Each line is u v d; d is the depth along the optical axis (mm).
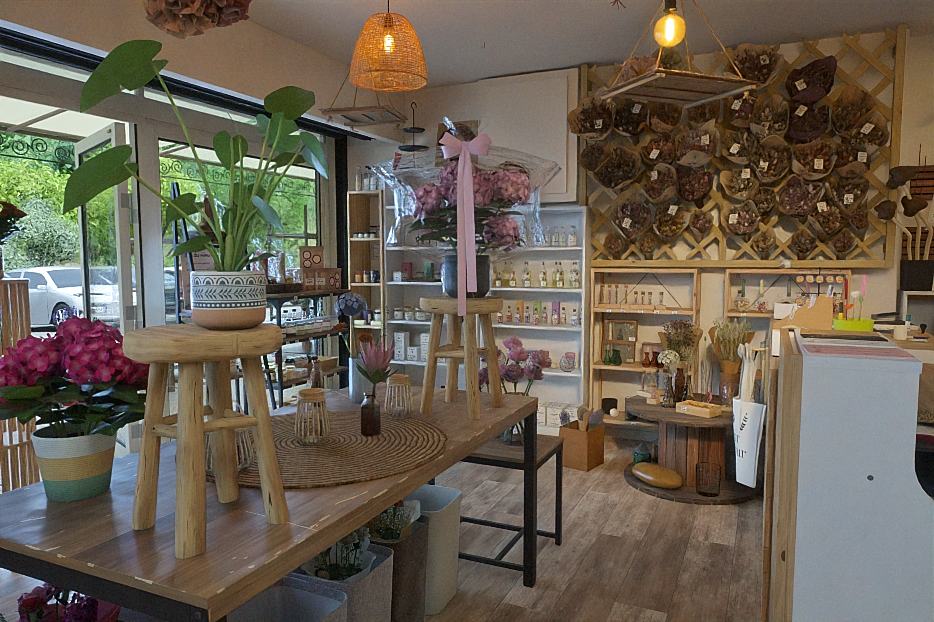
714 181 4359
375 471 1659
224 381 1412
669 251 4379
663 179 4237
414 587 2203
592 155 4440
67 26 2754
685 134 4148
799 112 3876
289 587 1867
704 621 2357
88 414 1423
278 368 4225
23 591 2577
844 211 3824
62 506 1447
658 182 4245
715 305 4416
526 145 4738
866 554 1486
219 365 1397
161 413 1320
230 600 1103
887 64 3908
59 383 1540
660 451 3802
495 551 2921
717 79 2849
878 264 3876
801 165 3838
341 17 3655
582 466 4017
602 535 3087
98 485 1508
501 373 2804
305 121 4546
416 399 2530
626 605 2466
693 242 4311
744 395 3155
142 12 3076
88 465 1479
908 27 3829
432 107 5183
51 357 1502
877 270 4010
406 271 5193
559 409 4671
